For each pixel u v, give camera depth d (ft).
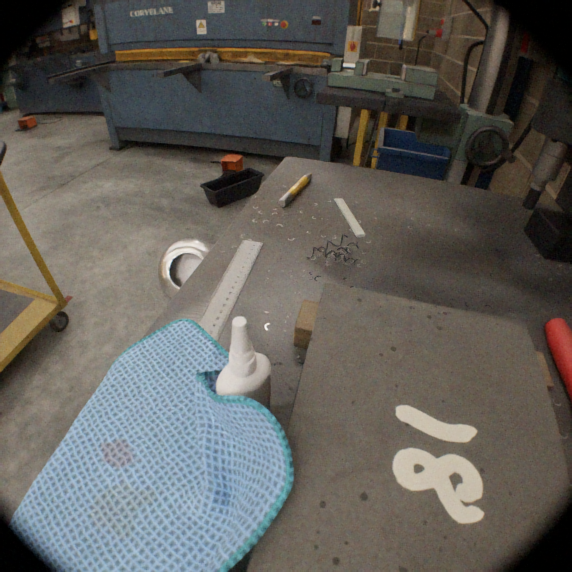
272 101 8.324
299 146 9.038
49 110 15.111
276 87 8.055
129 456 0.729
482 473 0.597
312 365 0.789
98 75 8.551
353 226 1.546
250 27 7.669
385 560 0.489
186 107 9.063
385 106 2.519
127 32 8.431
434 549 0.498
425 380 0.765
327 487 0.583
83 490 0.664
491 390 0.743
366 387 0.748
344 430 0.669
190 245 4.150
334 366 0.789
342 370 0.781
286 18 7.323
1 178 3.104
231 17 7.604
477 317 0.930
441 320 0.917
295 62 7.575
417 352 0.828
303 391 0.735
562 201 1.428
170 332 1.028
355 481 0.591
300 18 7.245
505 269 1.362
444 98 2.831
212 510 0.640
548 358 0.995
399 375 0.774
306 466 0.612
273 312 1.122
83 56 12.731
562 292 1.259
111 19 8.231
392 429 0.671
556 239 1.361
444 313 0.939
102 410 0.812
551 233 1.390
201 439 0.703
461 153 2.764
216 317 1.090
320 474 0.601
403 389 0.746
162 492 0.679
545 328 1.054
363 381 0.760
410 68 2.579
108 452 0.735
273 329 1.063
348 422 0.682
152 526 0.624
